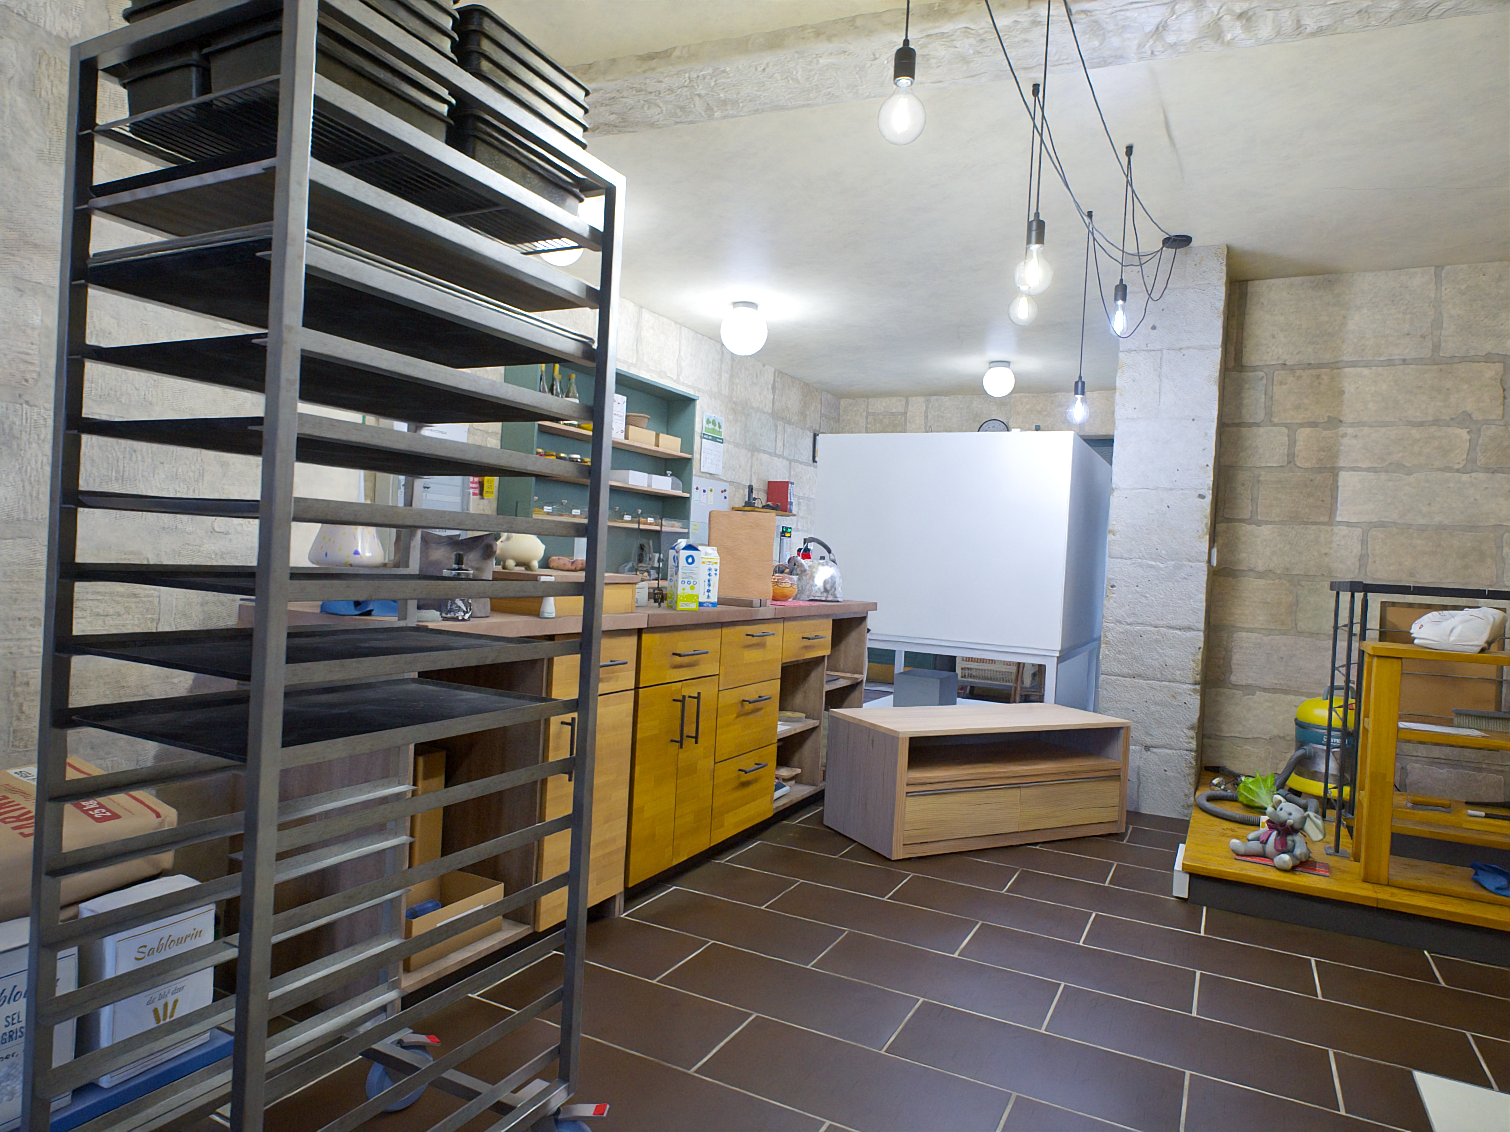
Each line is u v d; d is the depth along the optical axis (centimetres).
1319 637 456.6
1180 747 427.8
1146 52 261.2
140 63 123.5
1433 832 374.3
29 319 194.0
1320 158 334.1
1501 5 232.1
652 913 281.0
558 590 152.1
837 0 256.1
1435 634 303.4
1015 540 451.4
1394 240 408.4
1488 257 422.4
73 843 163.3
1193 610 426.5
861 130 332.2
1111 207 388.8
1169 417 432.2
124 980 134.4
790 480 793.4
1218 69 279.8
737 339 559.5
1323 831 313.1
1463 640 297.9
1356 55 268.8
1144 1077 203.8
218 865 237.4
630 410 579.2
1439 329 436.1
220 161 110.8
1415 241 408.2
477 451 134.4
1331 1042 224.2
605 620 256.3
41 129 194.8
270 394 104.3
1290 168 343.4
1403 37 258.8
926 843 348.9
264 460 104.6
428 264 140.5
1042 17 248.8
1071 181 365.4
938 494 469.1
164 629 222.8
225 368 126.6
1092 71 284.6
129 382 212.2
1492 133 309.4
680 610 299.4
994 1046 213.6
